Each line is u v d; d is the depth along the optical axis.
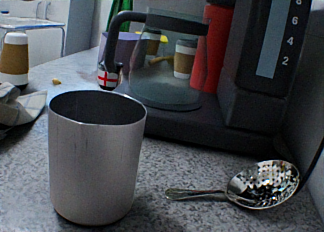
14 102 0.362
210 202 0.298
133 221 0.253
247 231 0.260
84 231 0.228
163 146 0.404
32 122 0.399
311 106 0.406
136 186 0.305
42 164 0.308
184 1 1.160
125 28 2.293
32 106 0.433
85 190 0.214
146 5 1.195
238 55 0.385
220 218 0.275
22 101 0.450
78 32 2.245
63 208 0.226
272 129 0.391
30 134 0.365
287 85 0.367
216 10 0.592
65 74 0.657
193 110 0.445
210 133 0.404
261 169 0.339
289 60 0.355
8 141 0.336
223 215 0.280
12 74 0.481
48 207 0.246
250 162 0.399
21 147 0.331
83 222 0.226
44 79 0.597
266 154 0.407
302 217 0.288
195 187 0.322
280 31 0.344
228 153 0.416
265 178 0.331
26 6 2.036
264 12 0.339
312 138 0.377
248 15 0.355
